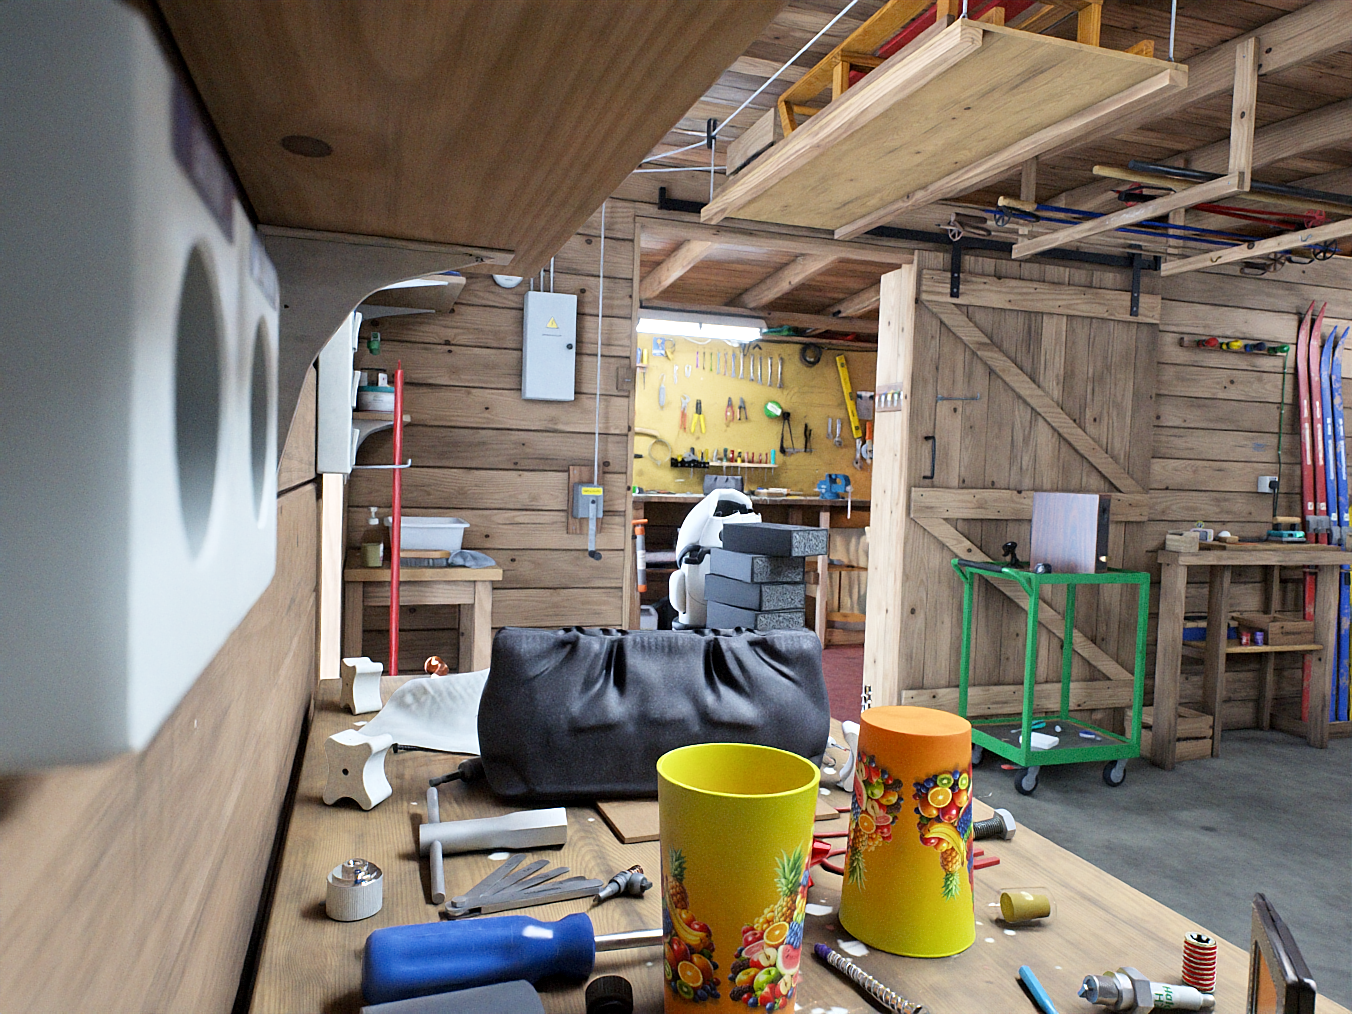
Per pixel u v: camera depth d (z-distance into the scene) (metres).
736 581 1.023
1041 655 3.950
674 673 0.755
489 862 0.631
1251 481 4.305
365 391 2.551
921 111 1.965
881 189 2.515
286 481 0.736
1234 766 3.800
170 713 0.313
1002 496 3.815
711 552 1.076
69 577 0.084
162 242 0.091
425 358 3.129
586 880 0.597
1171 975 0.517
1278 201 2.638
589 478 3.305
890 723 0.548
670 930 0.445
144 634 0.088
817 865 0.644
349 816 0.703
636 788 0.735
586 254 3.277
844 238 2.945
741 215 2.820
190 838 0.354
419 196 0.453
